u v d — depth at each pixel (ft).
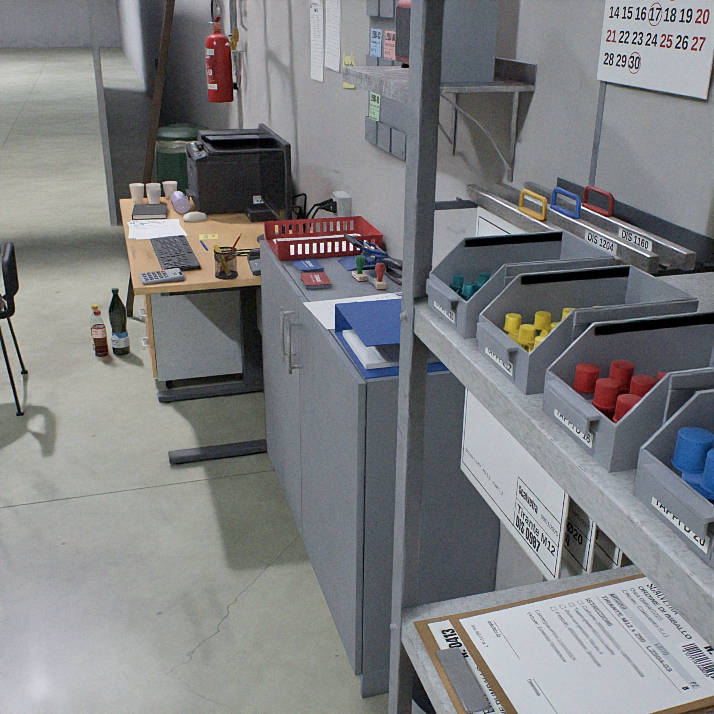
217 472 10.631
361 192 9.835
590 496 2.035
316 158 11.749
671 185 4.425
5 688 7.317
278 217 10.972
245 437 11.471
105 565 8.892
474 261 3.102
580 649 3.483
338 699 7.247
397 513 3.534
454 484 6.669
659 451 1.916
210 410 12.195
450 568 6.985
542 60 5.567
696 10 4.064
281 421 9.356
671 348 2.380
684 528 1.770
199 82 24.089
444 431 6.451
